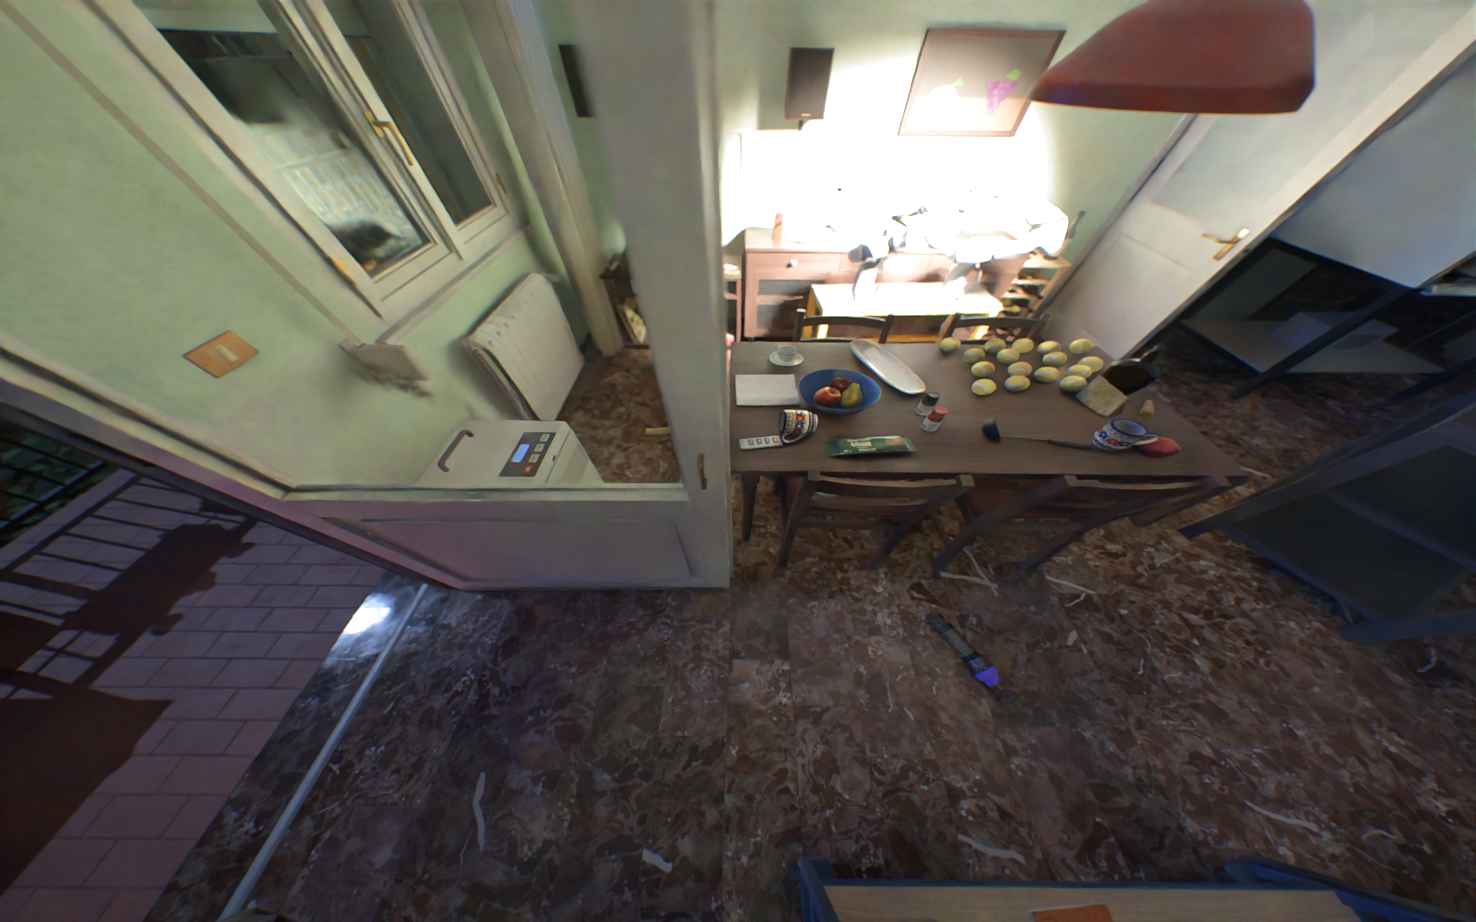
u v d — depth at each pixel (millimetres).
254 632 1452
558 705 1300
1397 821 1121
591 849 1068
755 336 2734
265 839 1076
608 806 1129
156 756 1198
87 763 1185
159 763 1187
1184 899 834
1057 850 1074
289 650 1410
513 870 1040
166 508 1833
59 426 718
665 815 1116
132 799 1130
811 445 1201
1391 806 1143
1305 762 1212
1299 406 2437
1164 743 1243
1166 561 1687
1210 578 1634
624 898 1007
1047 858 1064
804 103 1827
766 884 1026
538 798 1139
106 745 1216
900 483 997
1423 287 1799
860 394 1270
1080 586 1605
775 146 2108
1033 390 1405
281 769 1180
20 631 1447
